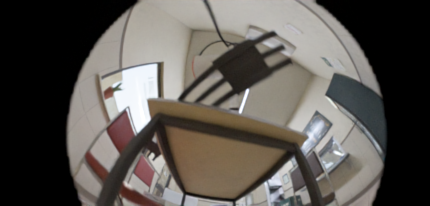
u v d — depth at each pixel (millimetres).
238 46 198
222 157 450
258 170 526
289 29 561
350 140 802
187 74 2272
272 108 2882
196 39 1606
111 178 89
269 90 2508
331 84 900
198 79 252
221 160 467
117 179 102
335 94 853
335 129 1229
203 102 2865
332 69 755
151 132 242
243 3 345
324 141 1527
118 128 327
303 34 504
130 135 461
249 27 902
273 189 4281
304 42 675
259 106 2877
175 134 368
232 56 207
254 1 269
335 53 352
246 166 497
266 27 791
